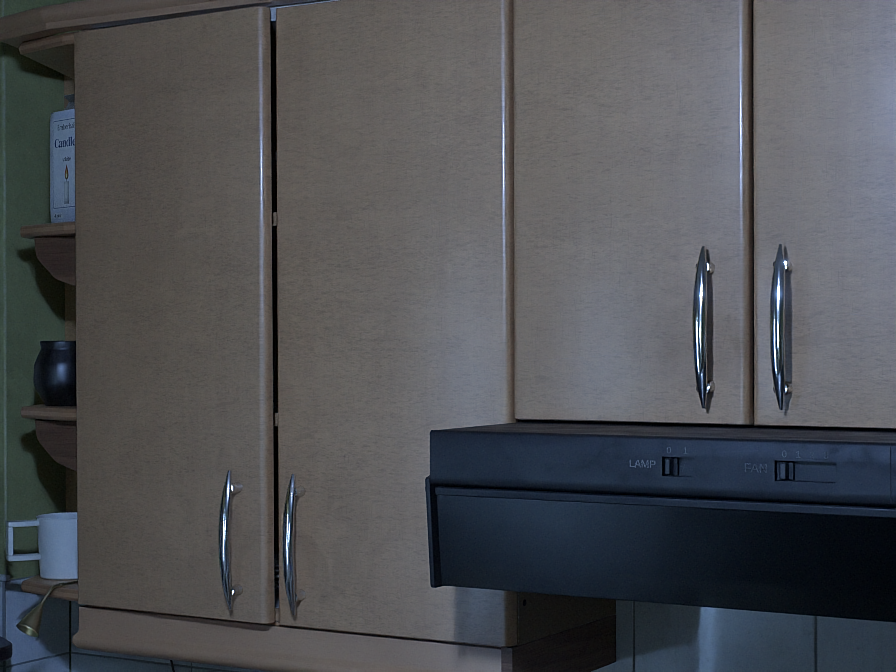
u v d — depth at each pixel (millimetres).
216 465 2286
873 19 1850
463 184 2108
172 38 2327
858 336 1859
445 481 1901
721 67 1938
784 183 1901
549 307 2048
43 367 2525
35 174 2775
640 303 1988
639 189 1989
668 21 1970
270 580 2250
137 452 2364
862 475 1664
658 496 1789
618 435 1799
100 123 2400
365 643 2193
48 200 2801
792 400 1896
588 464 1813
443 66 2122
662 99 1974
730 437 1755
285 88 2243
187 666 2707
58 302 2820
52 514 2614
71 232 2455
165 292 2335
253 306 2251
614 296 2005
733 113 1930
